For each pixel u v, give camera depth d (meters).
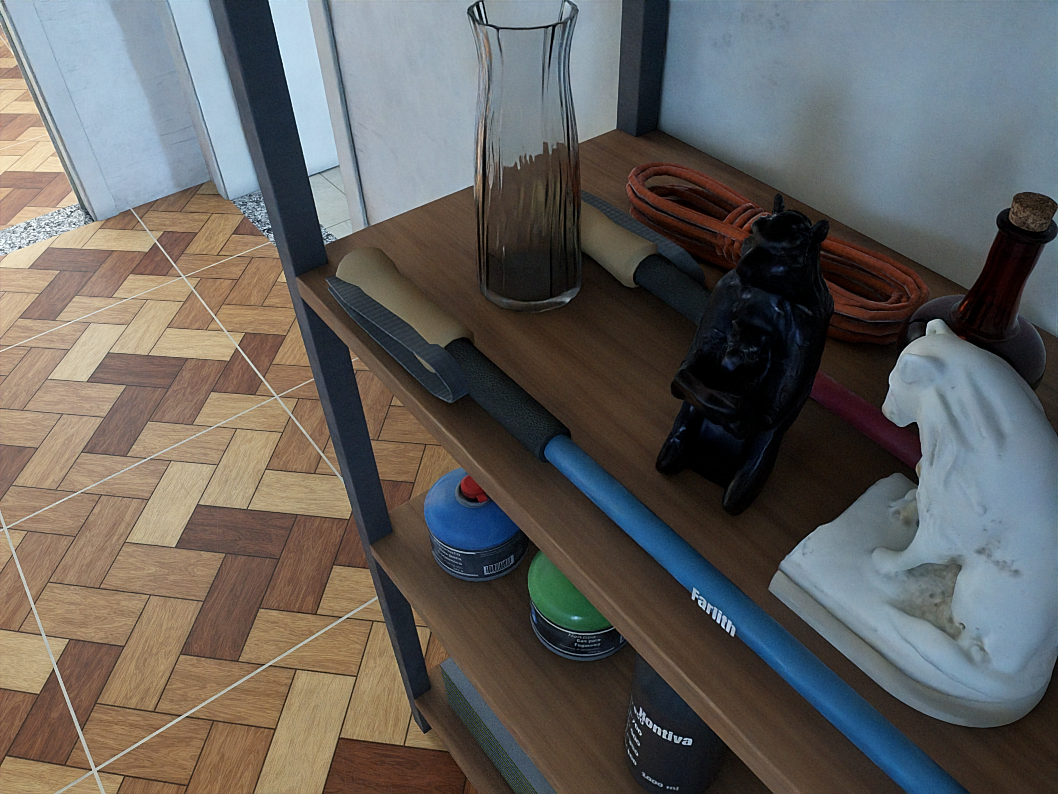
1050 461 0.312
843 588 0.395
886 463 0.492
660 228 0.659
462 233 0.681
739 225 0.613
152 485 1.617
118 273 2.146
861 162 0.646
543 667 0.788
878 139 0.624
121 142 2.262
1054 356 0.557
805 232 0.388
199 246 2.227
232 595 1.432
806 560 0.407
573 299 0.613
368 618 1.395
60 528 1.543
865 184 0.652
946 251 0.620
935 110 0.576
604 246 0.610
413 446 1.678
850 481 0.482
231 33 0.509
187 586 1.446
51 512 1.572
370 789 1.189
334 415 0.754
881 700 0.385
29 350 1.927
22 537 1.529
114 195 2.332
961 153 0.575
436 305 0.563
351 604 1.415
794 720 0.380
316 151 2.442
